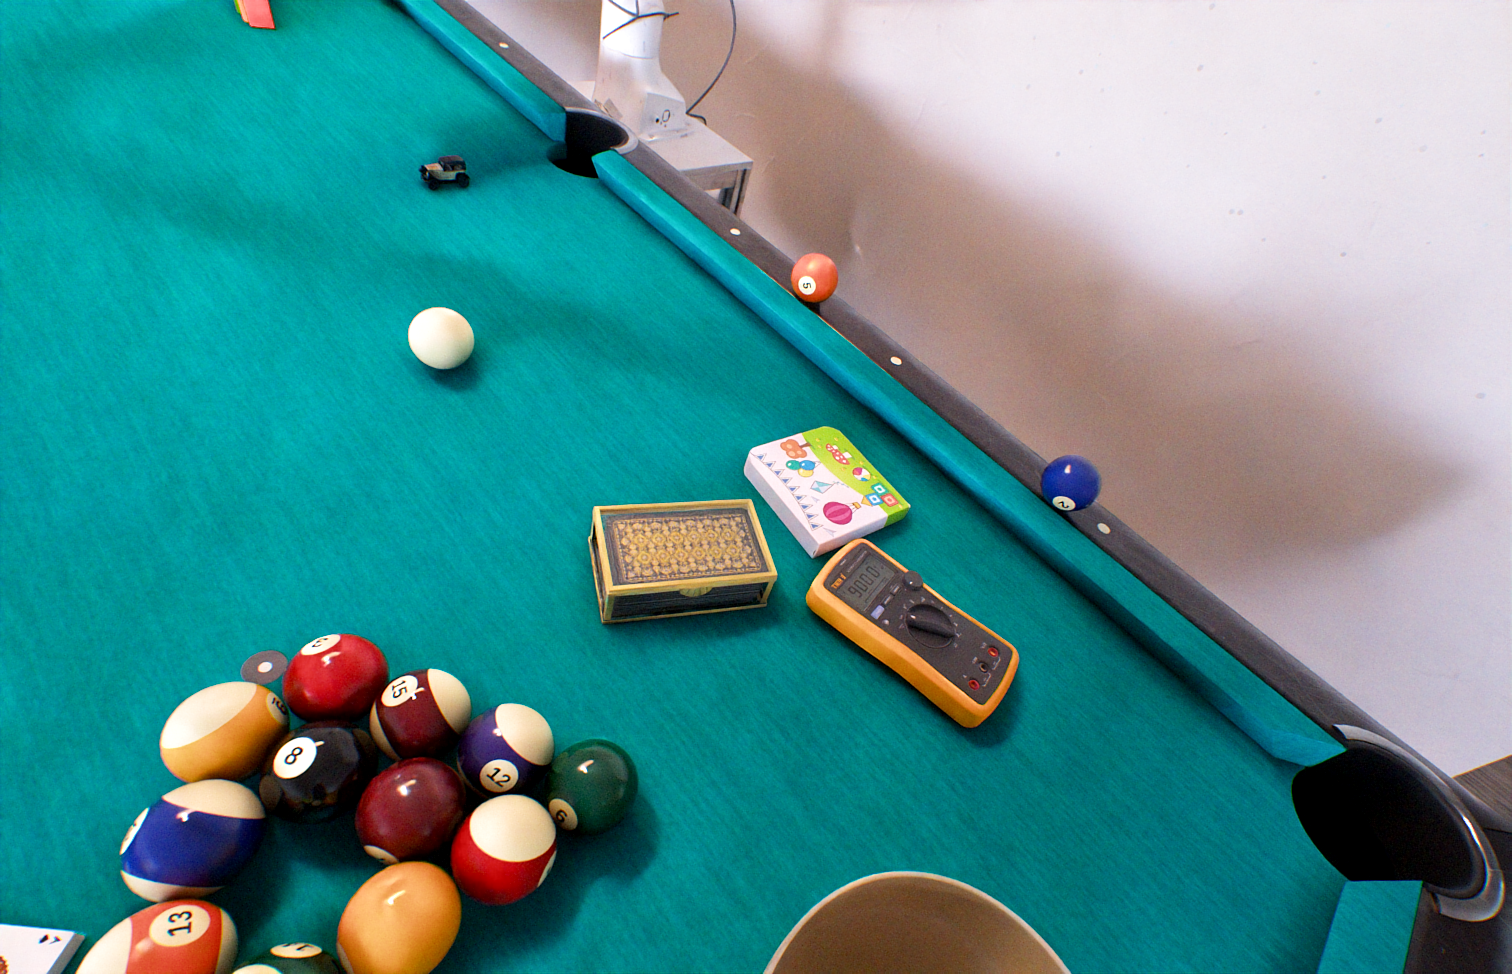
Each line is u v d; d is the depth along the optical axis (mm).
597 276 858
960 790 532
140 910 341
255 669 461
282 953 336
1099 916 496
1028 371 1826
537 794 454
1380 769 619
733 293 906
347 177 860
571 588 562
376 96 1013
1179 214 1458
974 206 1762
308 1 1161
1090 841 532
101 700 429
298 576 510
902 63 1756
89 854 381
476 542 567
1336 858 681
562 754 432
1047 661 638
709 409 748
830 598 576
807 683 560
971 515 743
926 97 1745
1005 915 363
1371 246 1272
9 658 432
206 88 908
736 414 754
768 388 798
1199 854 548
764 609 596
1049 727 591
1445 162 1174
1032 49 1538
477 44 1127
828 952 394
